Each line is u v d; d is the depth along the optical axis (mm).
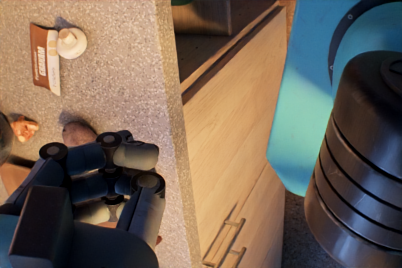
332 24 396
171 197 615
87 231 148
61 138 664
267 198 1256
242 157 971
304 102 453
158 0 476
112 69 544
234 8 1092
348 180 226
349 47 332
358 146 214
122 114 575
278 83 1182
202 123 738
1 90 680
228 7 856
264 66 1034
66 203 132
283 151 496
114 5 492
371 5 367
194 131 713
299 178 505
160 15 485
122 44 516
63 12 533
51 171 182
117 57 530
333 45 405
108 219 225
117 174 213
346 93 223
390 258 224
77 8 519
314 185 268
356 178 220
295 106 460
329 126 250
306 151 482
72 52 513
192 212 652
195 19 895
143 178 208
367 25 314
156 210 195
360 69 228
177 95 554
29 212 124
